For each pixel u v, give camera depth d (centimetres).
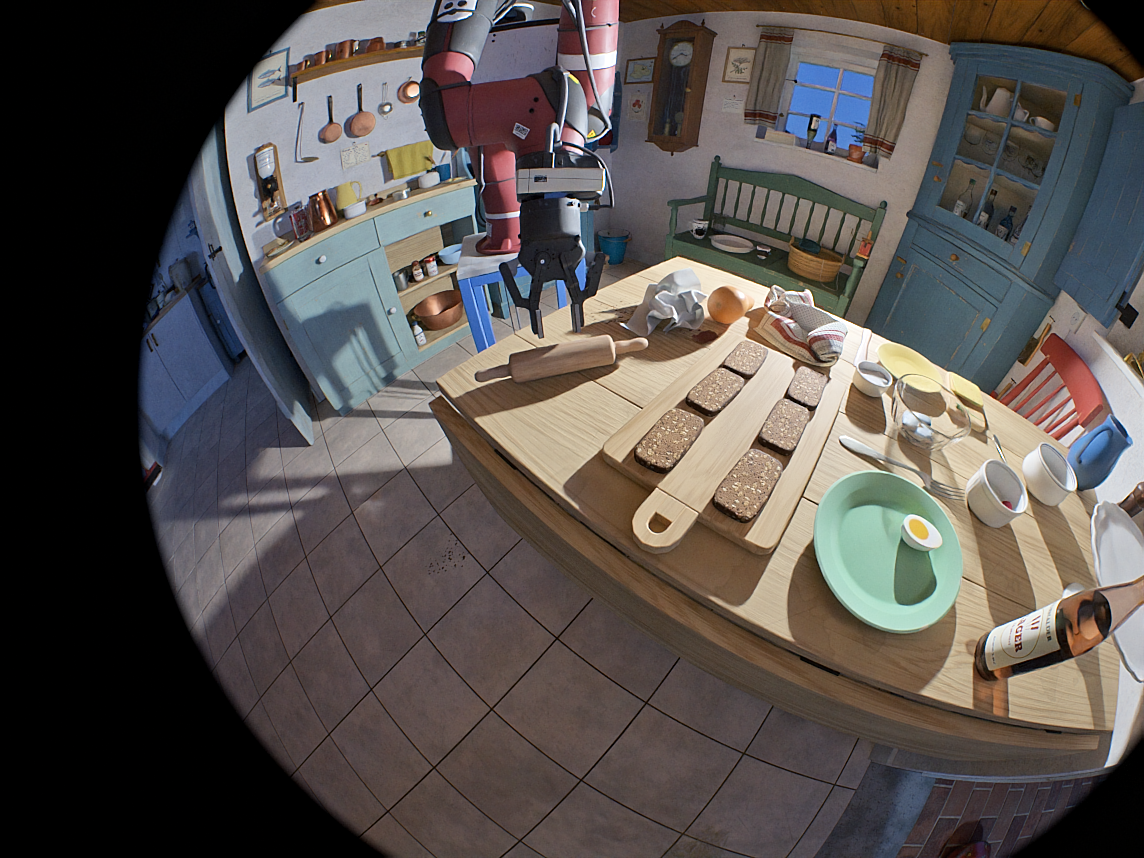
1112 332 47.0
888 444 41.8
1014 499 33.4
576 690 64.4
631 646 76.4
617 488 32.5
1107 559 17.9
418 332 133.9
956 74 76.1
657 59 137.6
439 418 38.2
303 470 83.3
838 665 21.9
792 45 120.9
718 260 177.1
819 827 36.6
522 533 54.2
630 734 57.8
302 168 53.7
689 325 52.1
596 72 38.7
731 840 35.1
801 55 125.4
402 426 113.7
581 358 41.7
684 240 179.8
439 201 107.2
